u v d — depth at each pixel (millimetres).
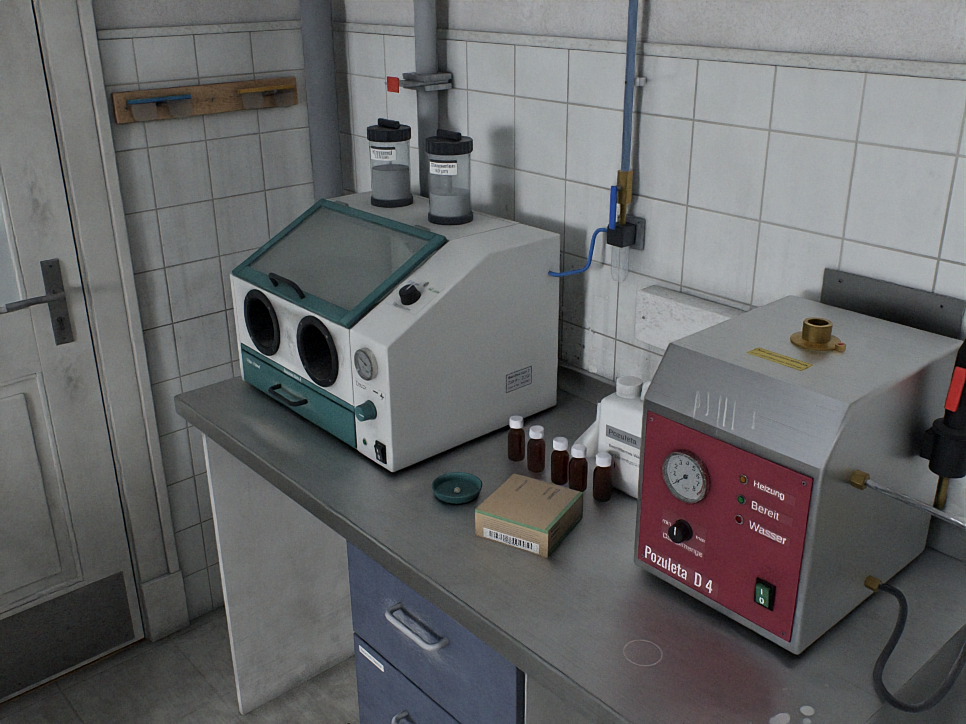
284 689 2456
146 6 2182
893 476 1277
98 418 2384
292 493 1697
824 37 1425
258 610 2325
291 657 2441
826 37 1422
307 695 2451
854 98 1406
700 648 1268
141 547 2550
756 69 1514
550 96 1867
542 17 1840
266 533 2275
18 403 2246
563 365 2013
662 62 1647
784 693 1189
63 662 2509
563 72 1825
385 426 1670
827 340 1301
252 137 2440
